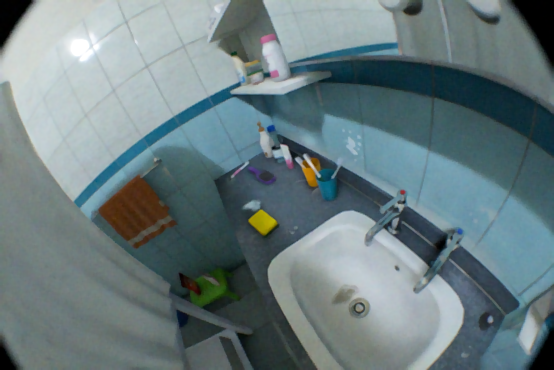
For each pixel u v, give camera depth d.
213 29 0.495
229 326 0.879
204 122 0.885
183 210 1.076
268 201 0.760
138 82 0.628
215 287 1.260
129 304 0.333
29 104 0.277
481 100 0.135
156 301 0.467
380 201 0.537
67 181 0.623
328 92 0.493
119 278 0.373
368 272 0.523
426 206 0.373
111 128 0.664
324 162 0.753
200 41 0.656
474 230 0.243
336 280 0.550
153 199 0.865
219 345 0.770
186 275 1.350
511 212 0.138
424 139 0.295
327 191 0.610
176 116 0.804
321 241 0.546
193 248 1.250
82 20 0.258
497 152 0.144
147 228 0.925
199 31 0.623
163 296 0.497
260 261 0.563
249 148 1.072
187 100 0.789
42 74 0.261
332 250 0.582
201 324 1.231
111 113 0.630
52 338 0.080
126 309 0.316
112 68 0.520
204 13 0.575
